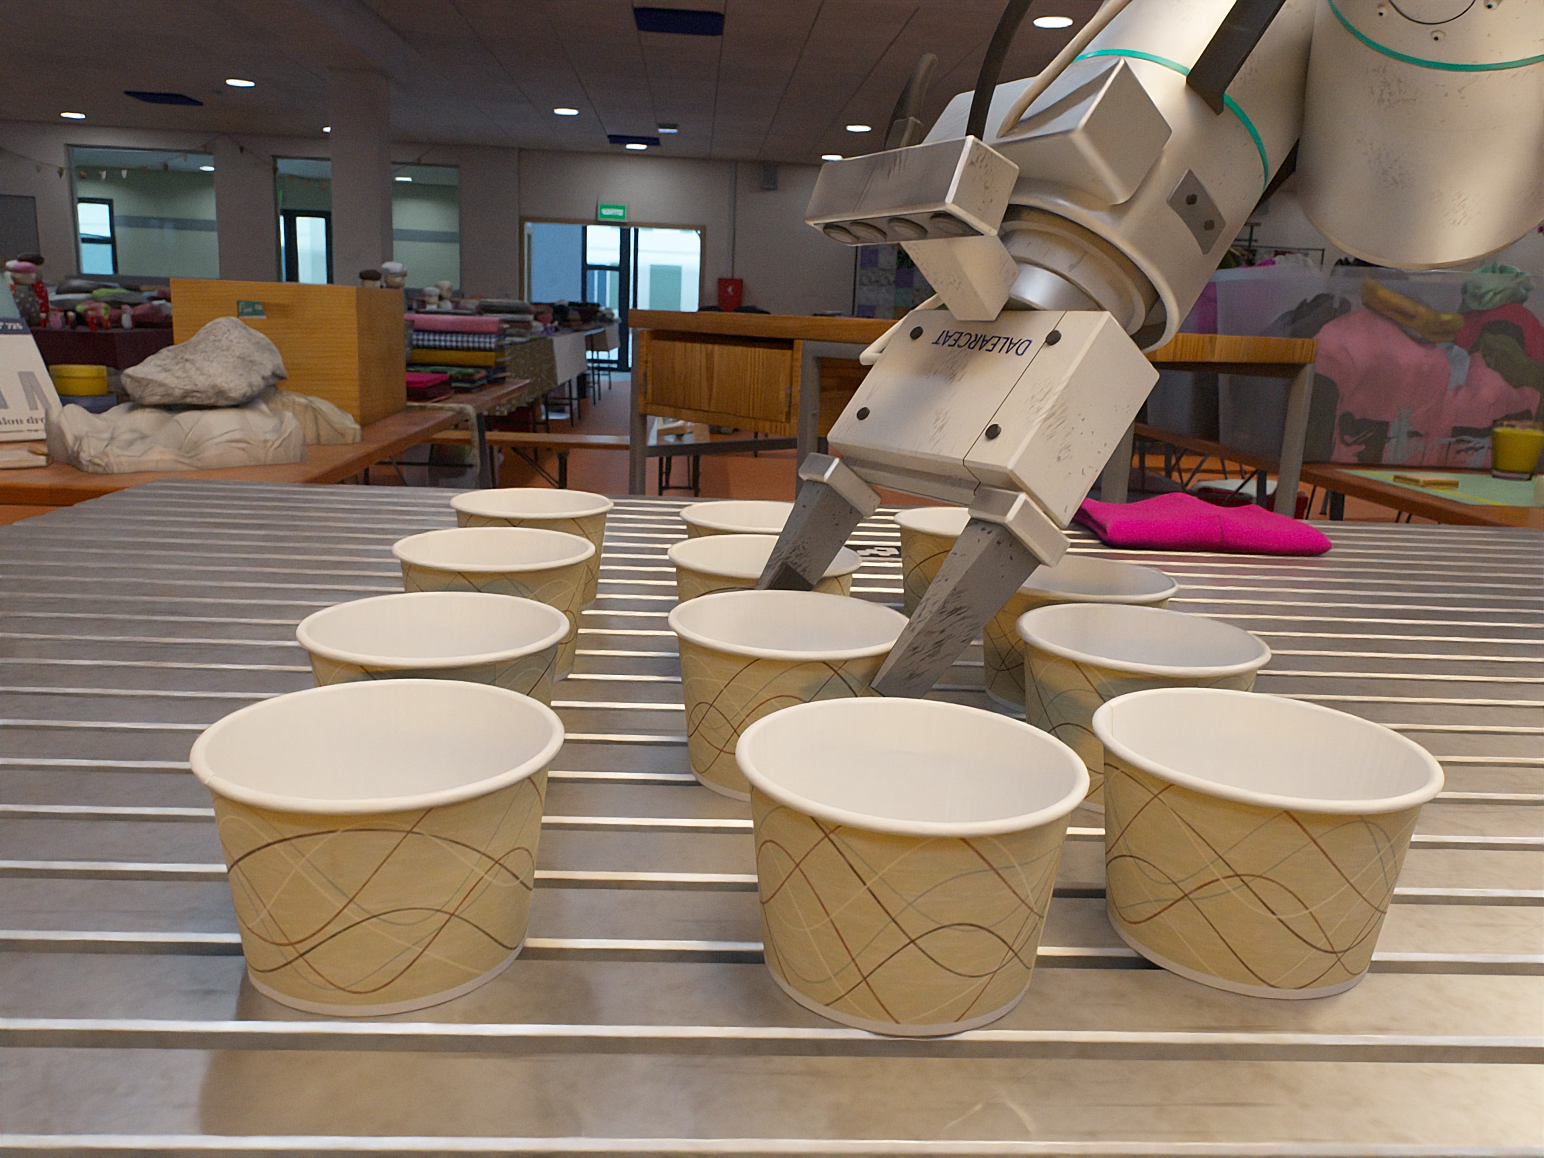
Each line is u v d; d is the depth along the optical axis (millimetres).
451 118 12769
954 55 8637
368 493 1035
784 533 496
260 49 9554
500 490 708
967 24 7717
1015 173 397
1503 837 420
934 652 409
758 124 12229
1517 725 544
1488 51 367
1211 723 375
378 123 8562
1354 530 1076
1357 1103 270
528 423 8003
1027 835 277
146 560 746
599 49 8978
